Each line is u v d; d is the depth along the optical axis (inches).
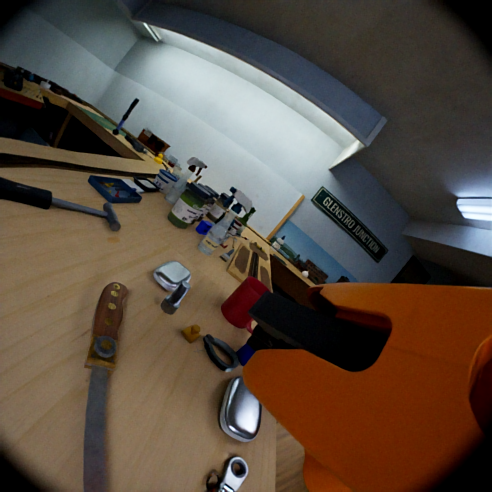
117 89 76.10
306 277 61.81
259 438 7.90
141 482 3.58
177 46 67.99
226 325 15.76
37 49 36.86
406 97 27.42
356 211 71.63
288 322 2.37
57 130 56.91
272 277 55.95
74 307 7.92
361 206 70.96
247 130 72.79
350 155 50.06
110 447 4.13
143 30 63.96
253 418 8.08
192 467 5.03
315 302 2.82
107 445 4.13
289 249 77.91
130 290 11.85
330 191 72.07
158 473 4.19
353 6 17.45
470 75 12.90
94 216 15.09
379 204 69.50
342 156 60.12
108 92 77.00
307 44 33.03
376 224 71.02
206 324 14.25
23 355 4.46
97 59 62.66
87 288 9.43
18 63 34.57
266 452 7.21
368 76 30.34
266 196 75.38
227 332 15.03
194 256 22.80
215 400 8.89
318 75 38.70
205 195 25.75
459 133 22.83
